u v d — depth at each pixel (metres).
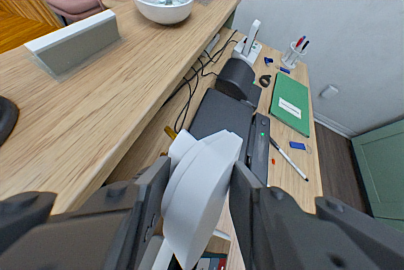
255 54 0.604
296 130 0.456
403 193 0.821
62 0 1.042
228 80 0.406
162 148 0.342
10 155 0.120
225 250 0.179
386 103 1.018
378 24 0.771
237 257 0.260
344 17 0.816
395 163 0.905
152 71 0.206
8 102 0.135
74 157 0.128
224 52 0.628
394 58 0.834
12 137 0.127
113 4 1.042
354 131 1.303
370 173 1.016
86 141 0.137
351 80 1.024
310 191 0.355
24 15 0.881
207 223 0.058
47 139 0.132
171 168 0.073
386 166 0.943
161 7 0.223
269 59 0.653
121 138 0.146
